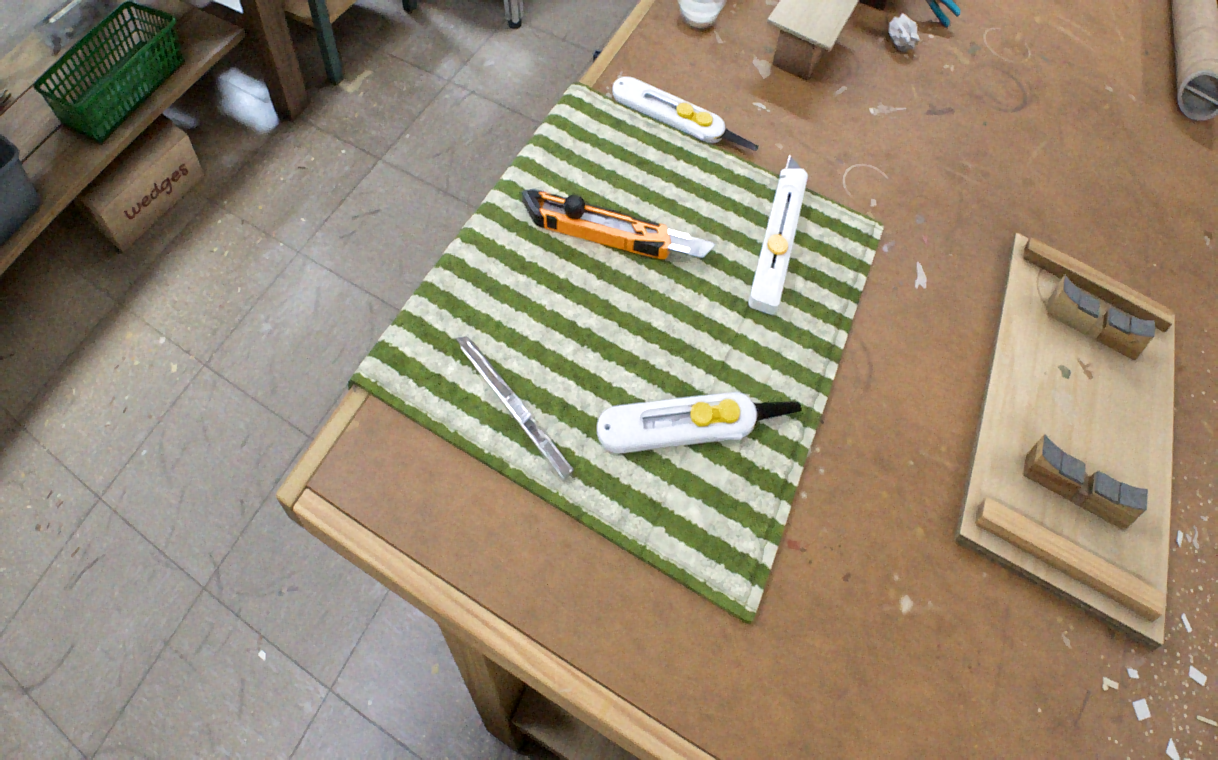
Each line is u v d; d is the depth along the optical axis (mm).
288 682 1171
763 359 598
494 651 479
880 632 496
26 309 1499
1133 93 836
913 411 587
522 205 666
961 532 523
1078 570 502
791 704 469
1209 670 490
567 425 556
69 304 1513
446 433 546
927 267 666
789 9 768
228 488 1332
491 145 1826
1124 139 788
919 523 538
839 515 538
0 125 1475
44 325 1482
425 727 1155
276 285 1571
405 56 1984
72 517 1276
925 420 583
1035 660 491
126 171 1554
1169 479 555
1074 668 489
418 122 1853
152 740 1104
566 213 639
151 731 1111
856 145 743
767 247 642
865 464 560
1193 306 668
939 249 678
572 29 2086
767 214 680
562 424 556
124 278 1557
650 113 736
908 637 495
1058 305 620
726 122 747
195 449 1365
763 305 614
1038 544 508
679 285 631
